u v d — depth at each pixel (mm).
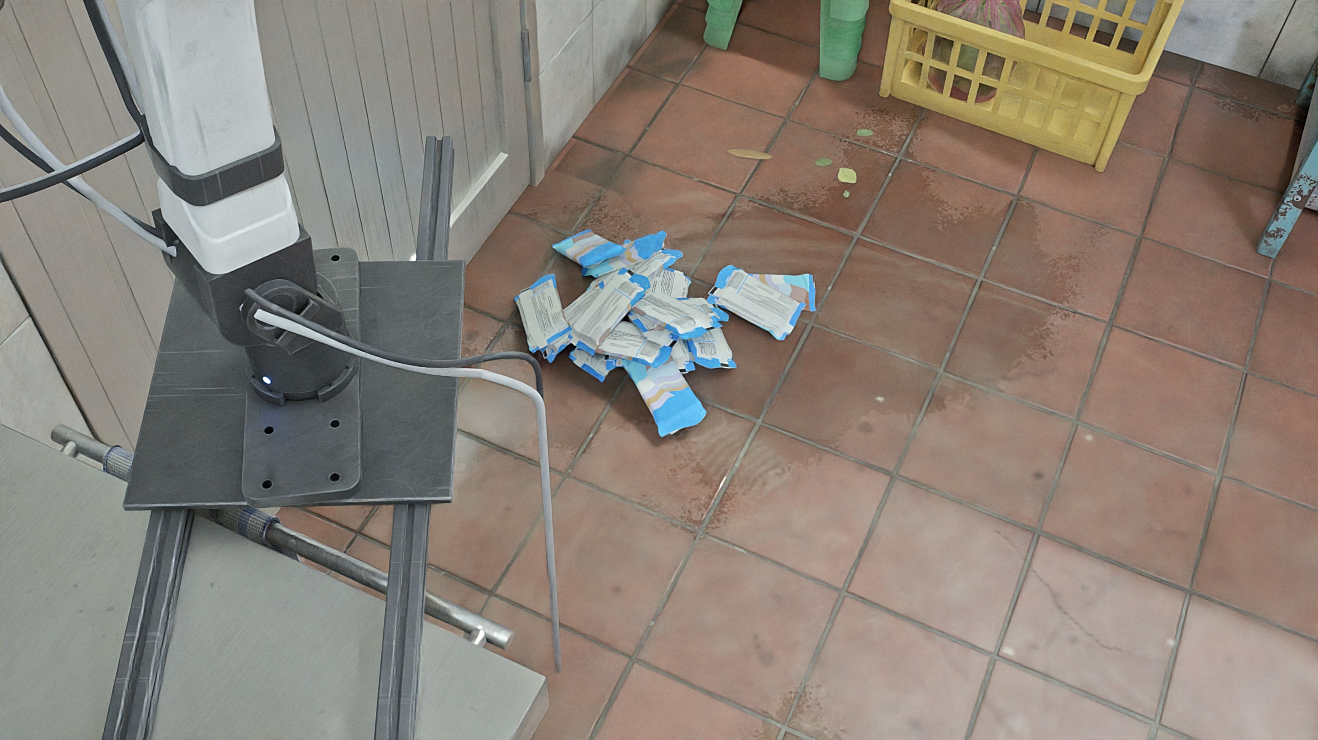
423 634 788
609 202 2134
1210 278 2065
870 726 1605
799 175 2182
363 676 771
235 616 792
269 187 712
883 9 2456
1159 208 2157
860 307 2011
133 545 820
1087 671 1655
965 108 2246
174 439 836
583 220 2109
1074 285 2050
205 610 794
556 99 2106
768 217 2123
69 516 831
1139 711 1625
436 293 916
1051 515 1794
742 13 2438
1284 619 1707
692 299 1919
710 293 1990
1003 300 2026
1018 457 1851
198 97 649
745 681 1636
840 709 1617
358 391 850
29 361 1205
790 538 1761
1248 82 2355
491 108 1935
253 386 844
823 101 2296
